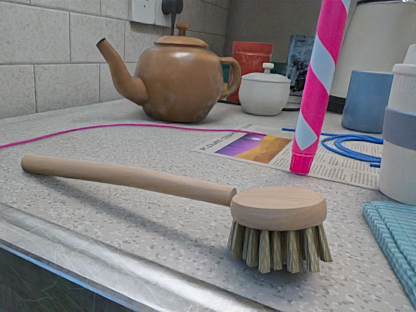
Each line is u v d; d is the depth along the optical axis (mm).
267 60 757
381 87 533
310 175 344
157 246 207
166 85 503
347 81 719
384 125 300
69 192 272
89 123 504
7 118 477
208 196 208
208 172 337
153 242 211
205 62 505
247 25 1088
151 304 157
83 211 244
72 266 180
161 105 523
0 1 434
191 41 513
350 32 719
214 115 627
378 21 669
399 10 645
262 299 169
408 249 196
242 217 181
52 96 543
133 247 205
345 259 207
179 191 219
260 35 1077
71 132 449
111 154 371
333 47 300
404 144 276
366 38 686
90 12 573
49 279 183
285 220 169
